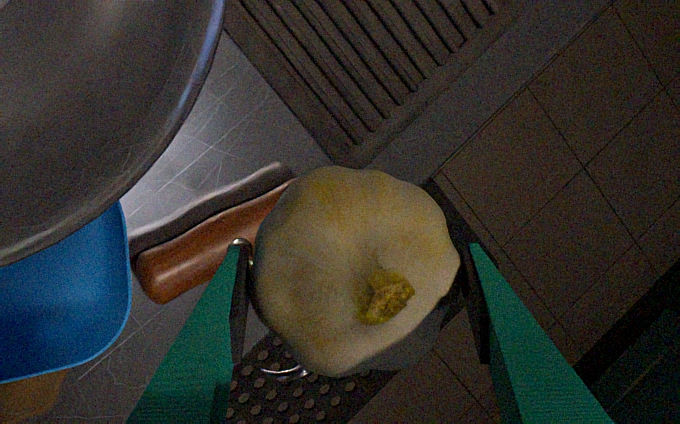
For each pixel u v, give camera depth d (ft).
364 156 1.843
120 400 1.819
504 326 0.687
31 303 1.699
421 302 0.750
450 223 5.580
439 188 5.530
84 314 1.696
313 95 1.804
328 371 0.772
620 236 6.005
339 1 1.782
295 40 1.771
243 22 1.723
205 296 0.758
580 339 6.073
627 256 6.052
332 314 0.739
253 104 1.779
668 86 5.881
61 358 1.620
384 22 1.803
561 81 5.641
